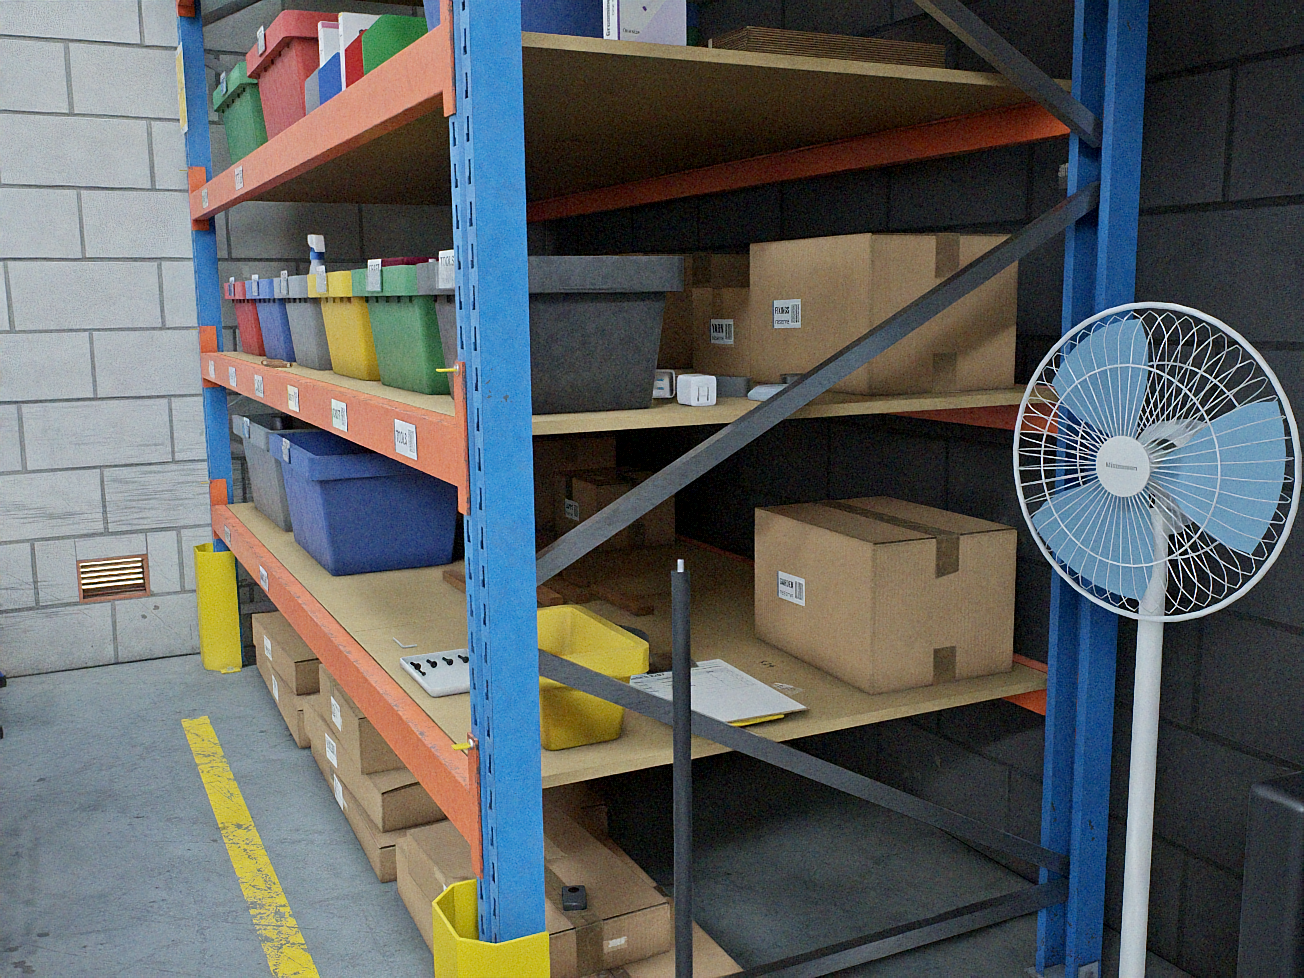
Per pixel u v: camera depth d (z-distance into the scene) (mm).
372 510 3000
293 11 2737
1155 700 1676
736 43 2036
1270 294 1962
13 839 2830
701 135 2476
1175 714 2198
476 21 1447
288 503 3412
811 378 1764
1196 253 2080
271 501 3697
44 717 3661
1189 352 2109
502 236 1497
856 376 2027
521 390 1535
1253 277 1987
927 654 2099
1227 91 2004
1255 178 1969
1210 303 2063
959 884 2563
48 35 3845
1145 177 2163
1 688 3942
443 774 1790
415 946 2342
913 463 2804
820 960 1919
